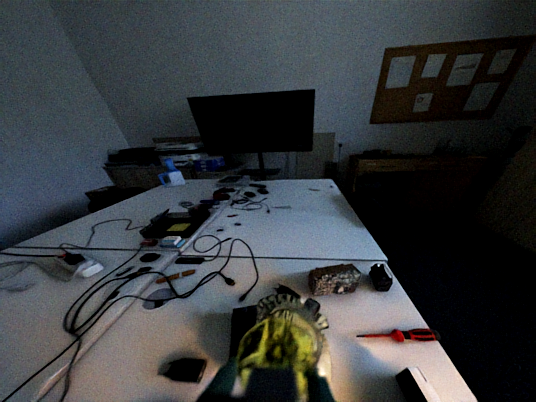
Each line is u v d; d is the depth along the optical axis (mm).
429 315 1032
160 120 2217
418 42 1582
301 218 964
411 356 375
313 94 1545
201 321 462
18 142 1512
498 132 1925
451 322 991
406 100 1832
